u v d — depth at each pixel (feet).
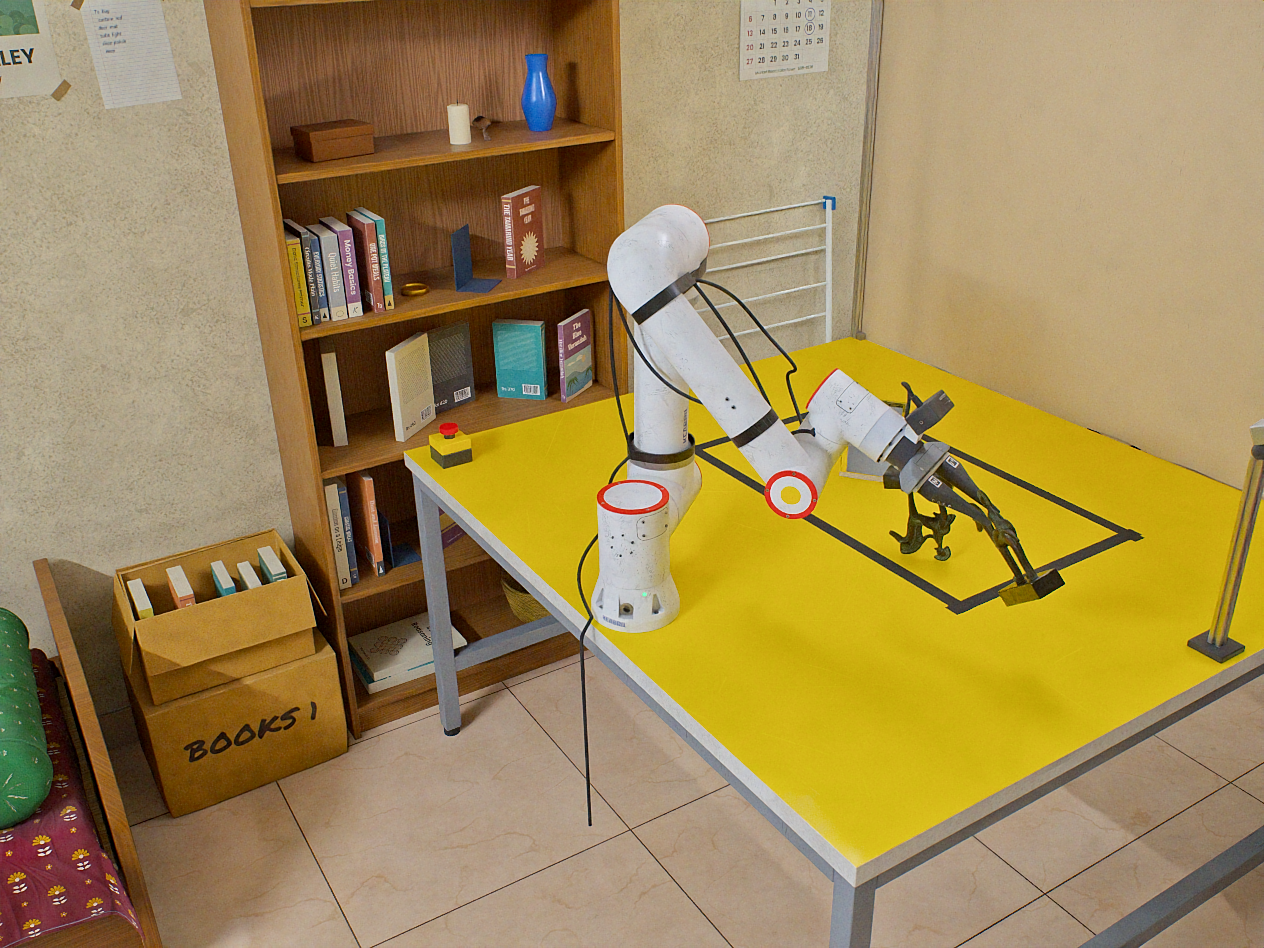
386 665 9.461
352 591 8.869
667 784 8.788
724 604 6.455
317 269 7.919
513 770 8.966
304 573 8.473
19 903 6.459
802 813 4.971
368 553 9.126
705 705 5.651
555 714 9.574
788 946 7.408
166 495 8.799
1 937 6.467
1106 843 8.150
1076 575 6.651
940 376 9.435
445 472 8.031
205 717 8.380
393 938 7.531
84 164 7.694
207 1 7.568
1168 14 7.172
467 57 8.724
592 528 7.270
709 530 7.215
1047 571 5.507
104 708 9.161
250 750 8.677
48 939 6.727
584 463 8.114
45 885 6.506
